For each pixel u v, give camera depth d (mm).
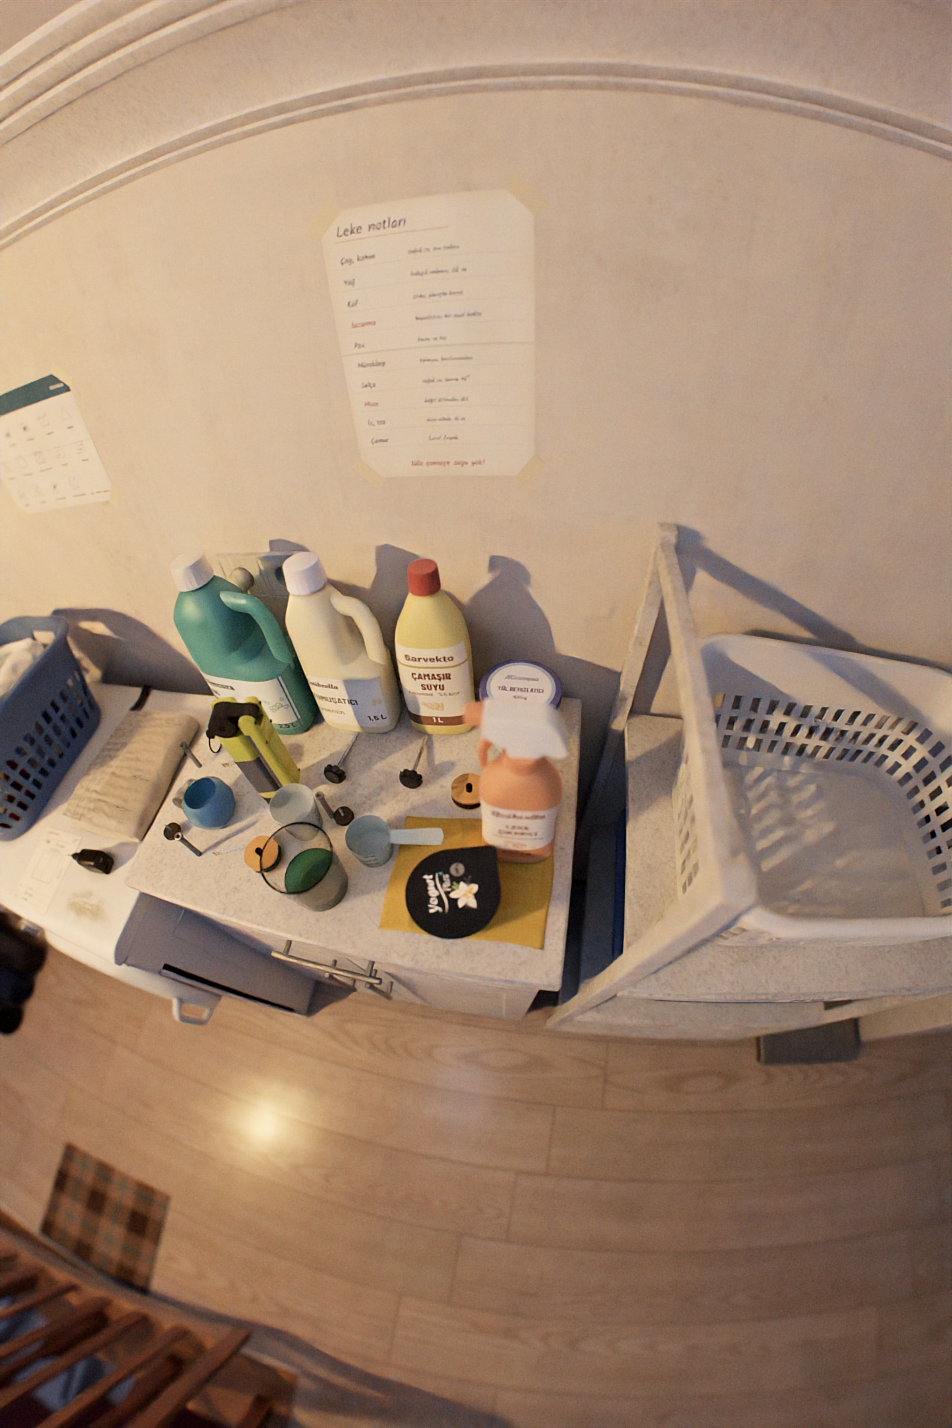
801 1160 862
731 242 281
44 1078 947
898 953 479
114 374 426
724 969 497
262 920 525
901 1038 1025
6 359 392
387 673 648
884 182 204
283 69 187
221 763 668
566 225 299
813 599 552
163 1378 459
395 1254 777
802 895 545
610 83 197
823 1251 692
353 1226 818
